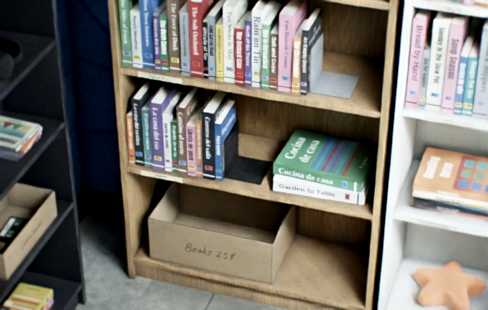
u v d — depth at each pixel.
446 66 2.879
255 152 3.445
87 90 3.644
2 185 2.896
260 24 2.993
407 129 3.133
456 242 3.497
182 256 3.525
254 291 3.515
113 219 3.888
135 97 3.272
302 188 3.252
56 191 3.302
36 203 3.244
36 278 3.496
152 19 3.093
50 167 3.258
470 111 2.934
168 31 3.097
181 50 3.110
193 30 3.066
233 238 3.418
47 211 3.180
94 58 3.565
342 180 3.207
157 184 3.676
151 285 3.606
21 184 3.223
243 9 3.069
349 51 3.252
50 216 3.204
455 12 2.772
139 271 3.627
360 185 3.193
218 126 3.215
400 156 3.095
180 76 3.151
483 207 3.102
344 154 3.308
